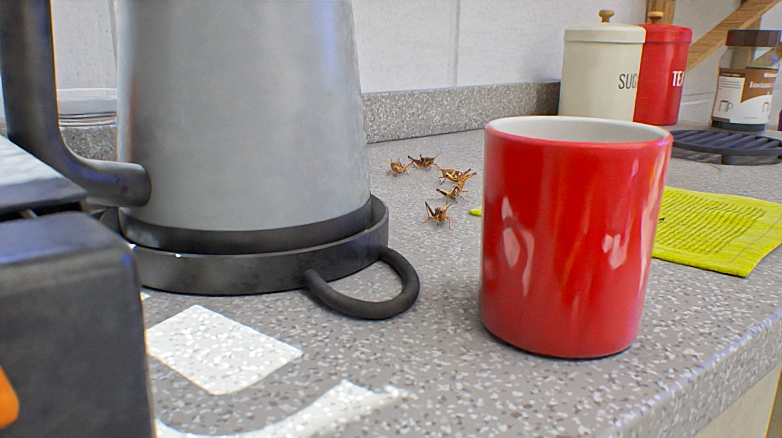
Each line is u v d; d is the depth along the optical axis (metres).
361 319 0.311
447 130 0.853
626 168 0.247
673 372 0.267
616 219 0.253
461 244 0.420
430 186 0.572
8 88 0.281
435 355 0.278
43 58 0.283
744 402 0.424
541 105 0.975
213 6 0.312
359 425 0.228
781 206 0.512
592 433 0.226
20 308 0.145
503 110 0.919
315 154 0.344
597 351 0.272
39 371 0.151
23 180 0.206
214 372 0.261
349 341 0.289
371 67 0.771
